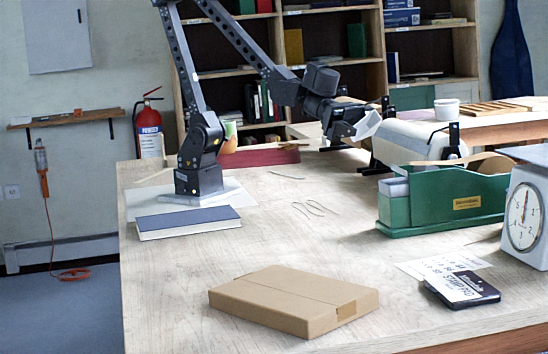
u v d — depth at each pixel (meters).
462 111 3.134
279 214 1.780
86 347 3.360
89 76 4.405
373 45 4.492
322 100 1.751
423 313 1.120
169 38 1.964
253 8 4.212
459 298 1.122
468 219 1.527
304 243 1.533
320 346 1.043
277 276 1.253
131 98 4.474
